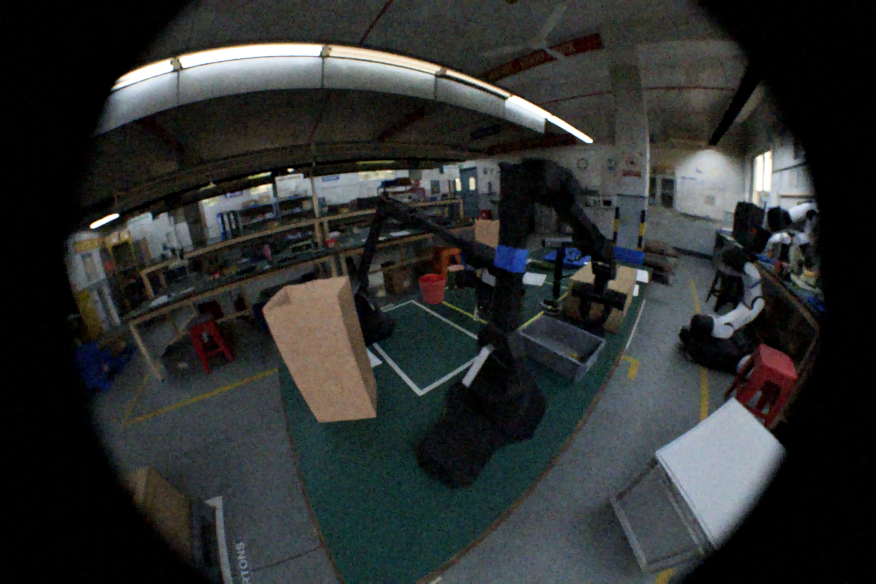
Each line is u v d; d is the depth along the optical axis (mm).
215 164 1702
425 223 585
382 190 8253
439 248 3161
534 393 438
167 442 696
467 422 347
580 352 548
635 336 1619
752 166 1744
